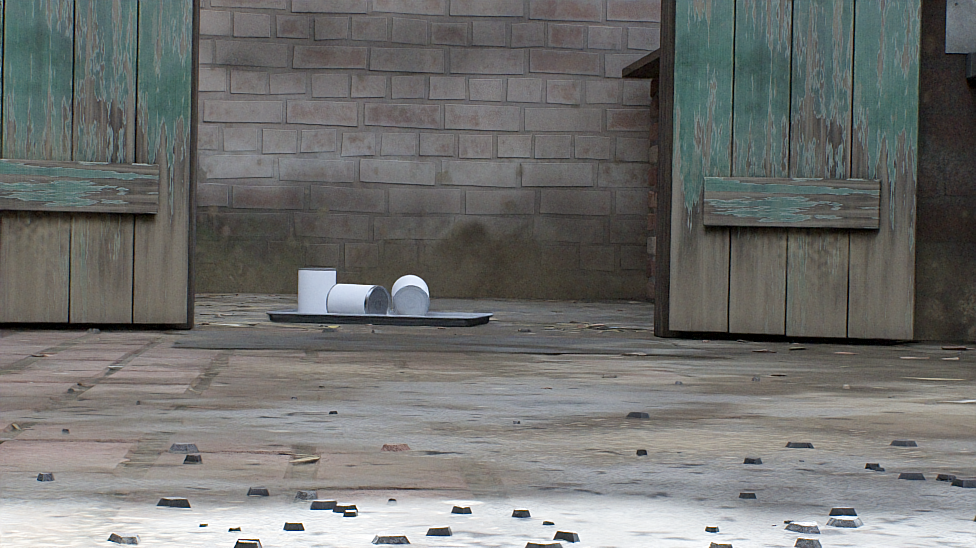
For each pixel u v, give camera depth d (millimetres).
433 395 2566
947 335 4409
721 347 3977
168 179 4216
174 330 4253
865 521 1443
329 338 3928
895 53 4189
